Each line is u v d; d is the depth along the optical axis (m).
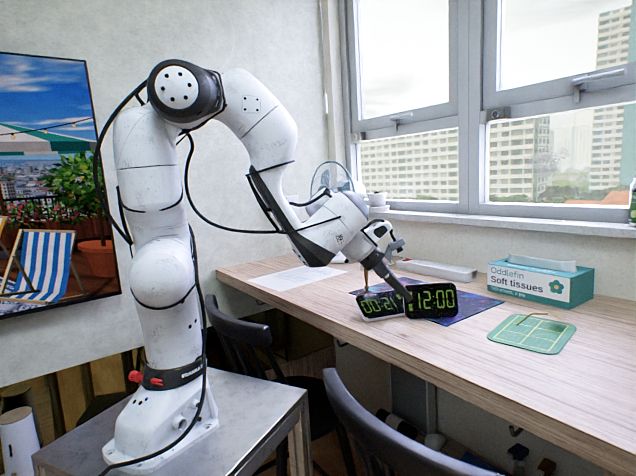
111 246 1.315
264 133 0.752
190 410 0.783
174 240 0.794
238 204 1.632
